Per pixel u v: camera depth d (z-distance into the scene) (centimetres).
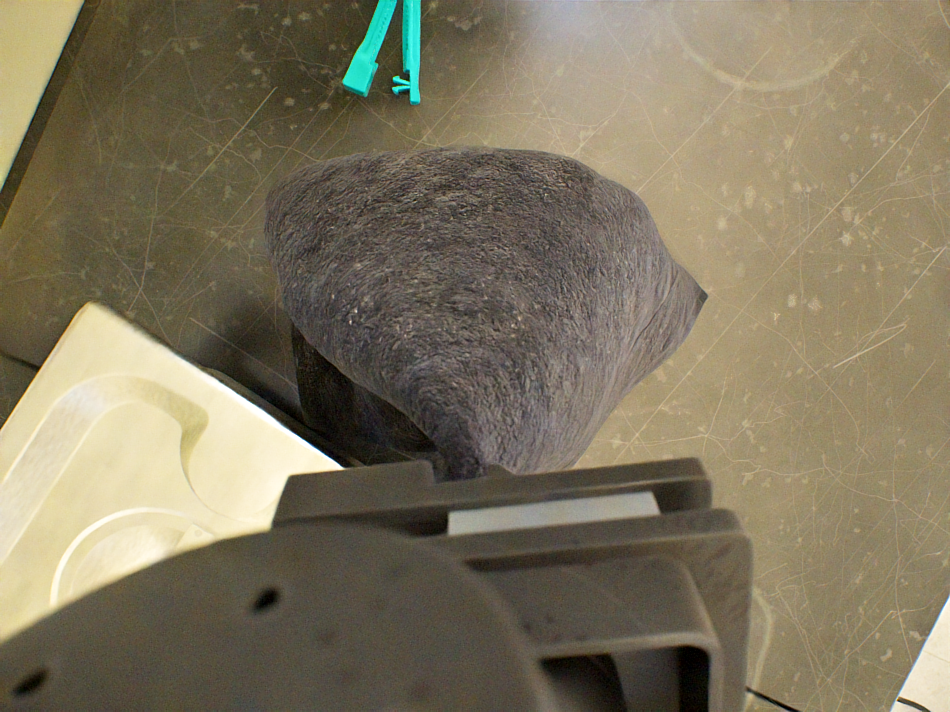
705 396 39.0
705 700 12.5
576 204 28.0
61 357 27.5
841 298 38.9
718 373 38.9
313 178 30.0
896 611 40.1
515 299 24.3
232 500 28.1
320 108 37.3
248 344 37.9
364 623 5.3
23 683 5.9
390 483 15.5
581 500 14.7
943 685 123.2
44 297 37.4
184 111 37.0
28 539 29.0
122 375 27.7
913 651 40.3
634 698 14.7
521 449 22.5
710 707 12.3
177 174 37.2
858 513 39.7
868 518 39.7
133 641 5.9
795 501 39.5
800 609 39.9
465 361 21.7
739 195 38.3
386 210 27.4
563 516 14.3
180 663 5.5
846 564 39.9
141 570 6.8
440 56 37.3
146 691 5.3
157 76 36.9
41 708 5.5
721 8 37.7
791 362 39.0
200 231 37.4
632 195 30.4
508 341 23.1
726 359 38.9
